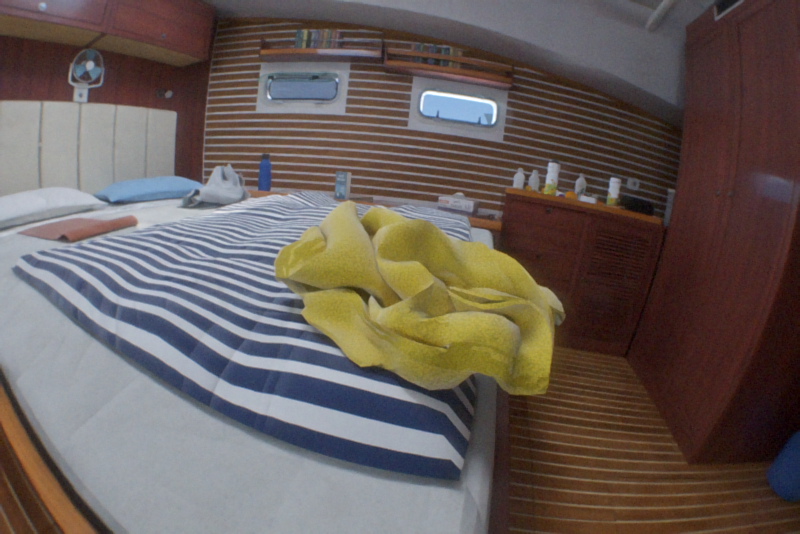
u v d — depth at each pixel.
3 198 0.602
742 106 0.691
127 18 0.921
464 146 1.930
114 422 0.168
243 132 1.926
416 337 0.221
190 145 1.841
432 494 0.170
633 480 0.748
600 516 0.642
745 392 0.637
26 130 0.764
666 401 1.045
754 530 0.396
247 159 1.980
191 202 1.137
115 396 0.192
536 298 0.279
